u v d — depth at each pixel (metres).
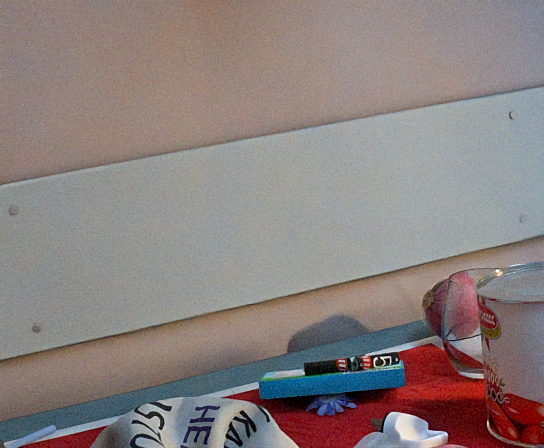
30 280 1.164
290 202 1.251
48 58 1.147
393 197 1.294
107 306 1.197
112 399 1.167
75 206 1.169
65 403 1.209
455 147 1.312
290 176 1.246
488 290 0.906
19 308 1.164
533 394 0.867
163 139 1.203
